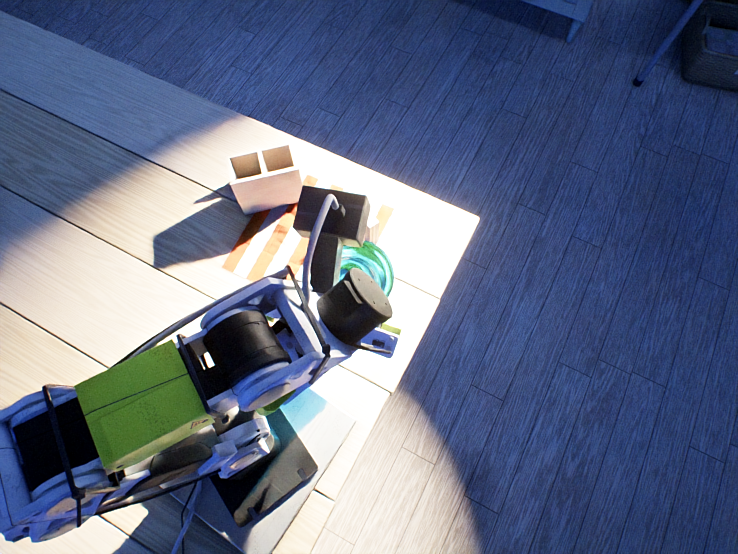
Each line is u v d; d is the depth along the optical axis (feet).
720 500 4.396
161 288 2.610
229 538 2.100
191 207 2.803
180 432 1.195
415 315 2.543
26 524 1.078
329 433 2.266
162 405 1.169
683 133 5.989
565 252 5.371
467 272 5.286
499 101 6.195
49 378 2.428
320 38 6.640
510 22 6.737
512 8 6.844
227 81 6.355
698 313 5.088
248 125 3.026
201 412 1.171
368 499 4.428
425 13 6.813
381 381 2.413
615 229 5.477
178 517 2.183
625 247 5.390
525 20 6.751
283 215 2.771
